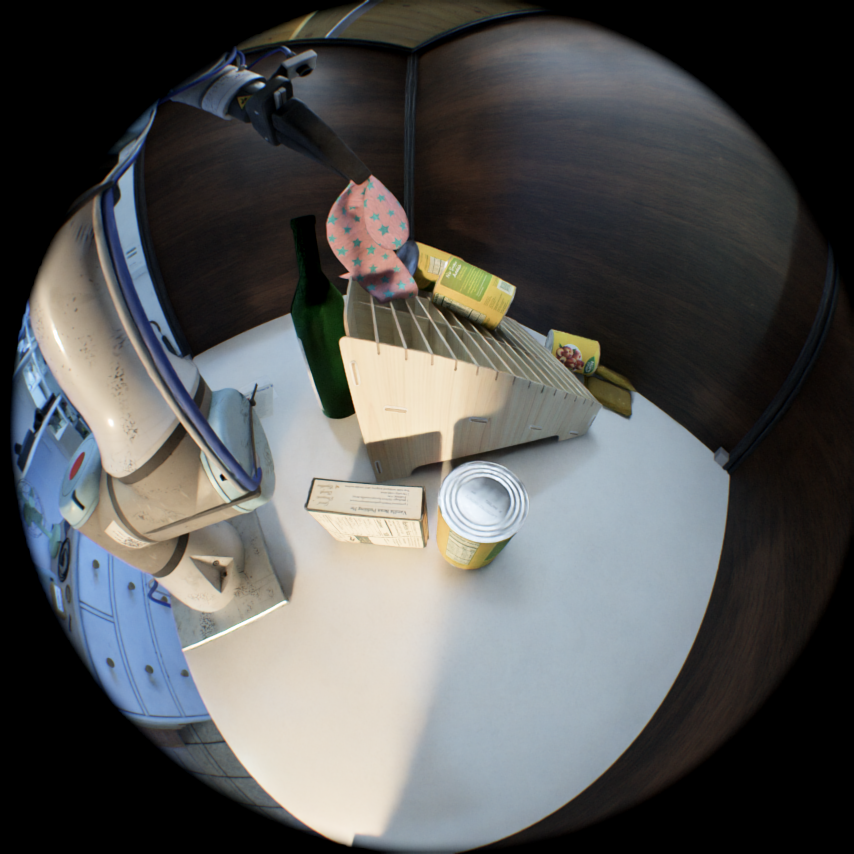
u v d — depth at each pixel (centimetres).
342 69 21.0
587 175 31.4
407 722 12.9
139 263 64.5
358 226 22.3
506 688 15.5
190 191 27.0
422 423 26.6
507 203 49.9
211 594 15.7
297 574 22.8
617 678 14.0
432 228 74.4
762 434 23.1
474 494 20.4
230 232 44.7
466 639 19.4
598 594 21.7
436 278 35.5
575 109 20.8
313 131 11.3
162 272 35.7
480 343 31.9
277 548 24.5
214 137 19.3
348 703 13.7
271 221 51.2
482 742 11.2
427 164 58.2
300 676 14.8
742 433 28.7
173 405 6.9
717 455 33.8
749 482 23.1
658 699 10.1
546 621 20.3
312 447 35.6
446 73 27.3
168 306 41.6
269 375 48.6
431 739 11.5
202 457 10.3
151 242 27.1
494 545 18.2
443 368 22.3
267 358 53.8
